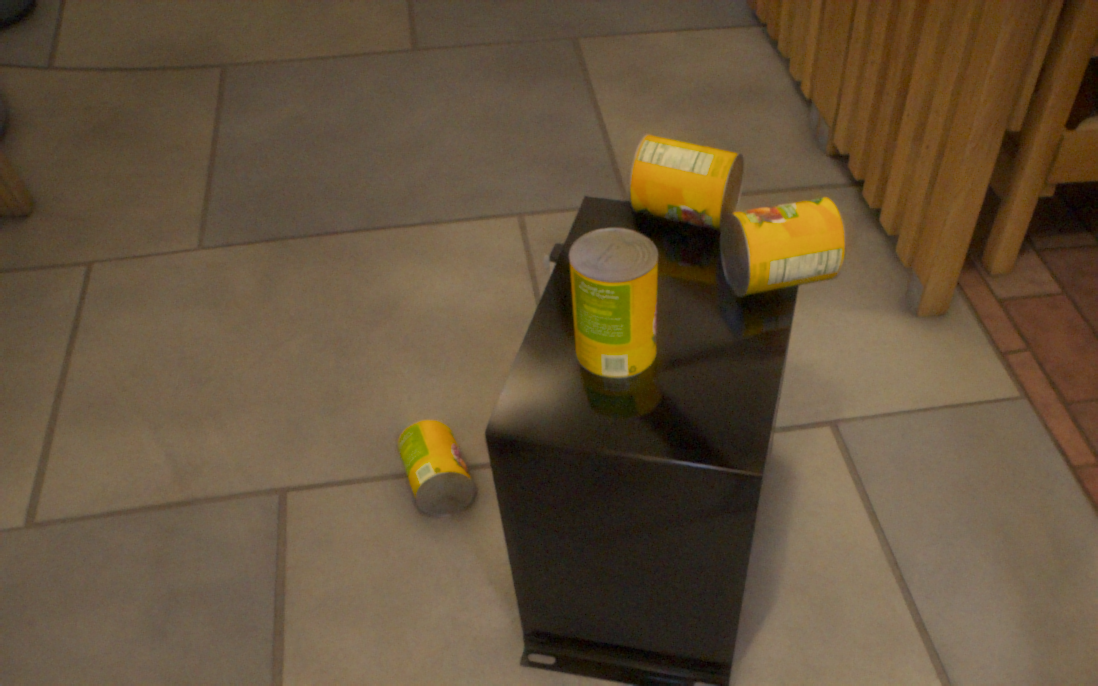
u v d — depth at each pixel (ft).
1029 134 4.378
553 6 6.689
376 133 5.641
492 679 3.501
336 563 3.788
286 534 3.871
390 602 3.687
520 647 3.584
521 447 2.662
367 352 4.505
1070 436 4.302
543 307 2.954
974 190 4.182
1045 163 4.450
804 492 4.071
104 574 3.732
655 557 2.964
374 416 4.263
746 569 2.927
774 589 3.771
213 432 4.185
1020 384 4.508
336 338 4.558
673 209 3.114
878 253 5.054
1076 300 4.878
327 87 5.960
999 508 4.044
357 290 4.771
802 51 5.735
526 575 3.184
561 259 3.096
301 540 3.850
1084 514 4.037
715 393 2.754
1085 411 4.398
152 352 4.481
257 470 4.061
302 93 5.913
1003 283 4.936
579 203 5.252
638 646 3.426
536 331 2.889
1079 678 3.569
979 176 4.126
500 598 3.712
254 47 6.253
